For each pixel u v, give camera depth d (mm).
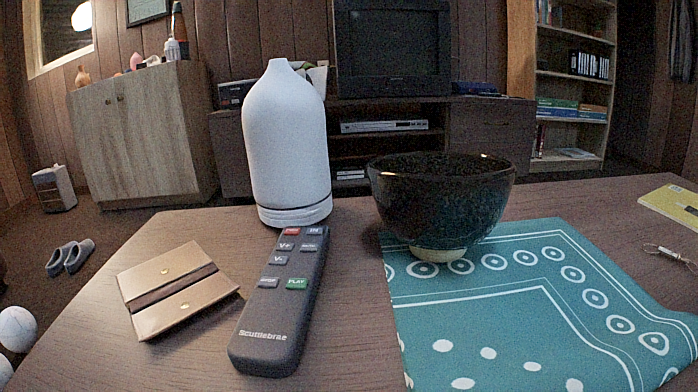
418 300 202
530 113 1326
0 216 1332
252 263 258
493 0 1501
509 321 170
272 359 142
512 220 301
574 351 130
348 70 1203
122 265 250
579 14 1487
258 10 1474
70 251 925
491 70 1696
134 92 1205
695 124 1077
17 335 428
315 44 1586
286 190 285
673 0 909
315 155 289
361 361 158
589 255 220
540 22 1321
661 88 1324
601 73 1441
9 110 1400
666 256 186
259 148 272
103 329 167
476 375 130
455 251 227
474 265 233
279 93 256
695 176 1128
